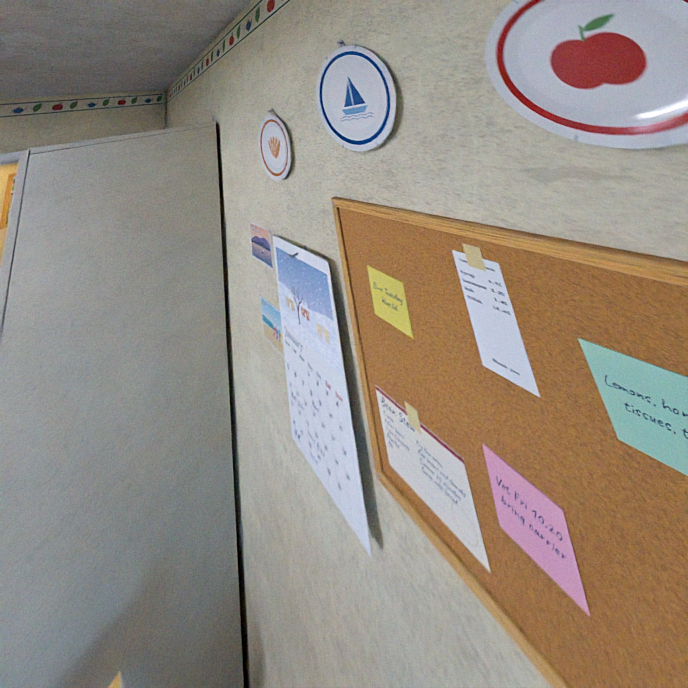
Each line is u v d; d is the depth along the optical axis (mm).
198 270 893
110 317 727
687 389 203
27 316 640
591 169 256
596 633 232
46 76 1332
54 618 542
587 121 251
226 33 1110
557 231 273
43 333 647
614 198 244
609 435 233
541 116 276
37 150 739
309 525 542
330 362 486
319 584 511
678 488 204
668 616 205
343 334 498
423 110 397
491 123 325
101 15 842
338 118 527
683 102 210
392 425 397
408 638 370
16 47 957
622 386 228
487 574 296
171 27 1023
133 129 1973
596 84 250
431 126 385
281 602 601
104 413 668
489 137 326
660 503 210
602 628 230
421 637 356
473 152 339
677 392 206
